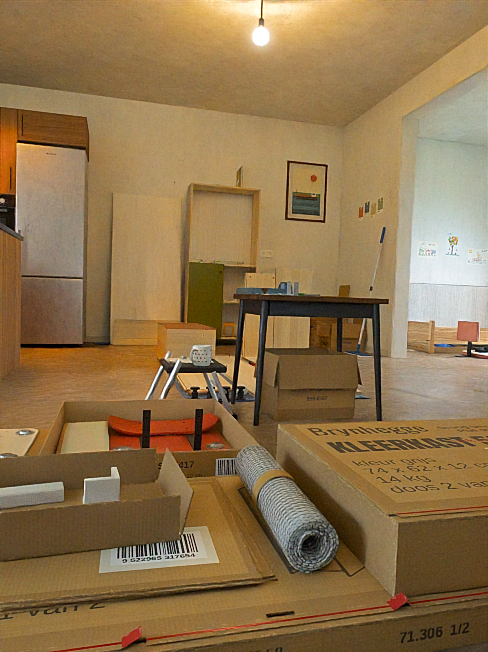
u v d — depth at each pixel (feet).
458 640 2.586
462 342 18.034
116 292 17.532
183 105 18.100
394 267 16.012
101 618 2.397
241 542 3.081
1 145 15.063
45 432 6.223
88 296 17.784
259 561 2.917
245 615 2.459
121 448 5.430
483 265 21.846
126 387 9.460
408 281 16.118
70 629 2.311
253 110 18.351
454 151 21.145
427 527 2.655
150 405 6.690
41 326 15.427
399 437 4.254
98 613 2.433
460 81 13.106
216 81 15.986
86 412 6.488
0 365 9.782
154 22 12.644
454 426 4.704
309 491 3.791
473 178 21.456
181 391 9.154
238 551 2.968
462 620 2.584
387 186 16.595
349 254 19.179
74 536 2.861
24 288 15.240
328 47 13.596
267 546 3.147
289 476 3.507
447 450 3.923
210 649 2.247
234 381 8.239
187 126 18.296
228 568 2.779
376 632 2.459
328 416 7.507
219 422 6.577
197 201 18.441
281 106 17.878
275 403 7.328
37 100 16.986
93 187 17.606
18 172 15.004
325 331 17.763
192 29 12.915
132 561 2.817
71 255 15.522
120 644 2.215
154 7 11.984
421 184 20.846
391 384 10.856
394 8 11.690
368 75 15.195
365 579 2.812
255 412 6.939
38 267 15.304
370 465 3.500
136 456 3.908
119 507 2.925
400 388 10.388
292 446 4.170
